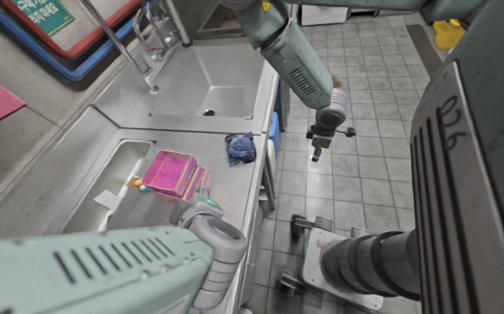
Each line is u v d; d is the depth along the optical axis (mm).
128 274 104
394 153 1460
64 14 623
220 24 1563
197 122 767
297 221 1052
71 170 656
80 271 92
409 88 1795
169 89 945
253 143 663
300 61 351
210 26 1403
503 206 109
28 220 558
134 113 861
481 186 123
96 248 111
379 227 1202
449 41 1931
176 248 151
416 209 198
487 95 137
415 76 1868
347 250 535
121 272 103
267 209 1371
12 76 522
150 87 901
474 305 110
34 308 69
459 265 127
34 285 76
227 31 1176
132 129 803
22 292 72
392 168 1398
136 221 572
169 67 1037
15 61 526
